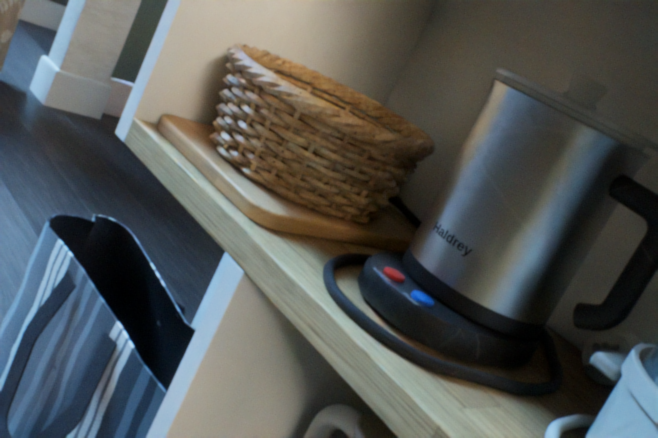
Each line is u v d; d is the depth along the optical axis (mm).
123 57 2163
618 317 415
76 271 731
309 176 528
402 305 429
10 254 1216
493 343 435
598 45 601
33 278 798
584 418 426
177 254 1515
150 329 870
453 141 688
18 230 1303
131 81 2213
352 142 517
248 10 612
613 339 514
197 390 501
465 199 444
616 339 513
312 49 668
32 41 2598
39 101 2019
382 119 642
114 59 2073
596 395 493
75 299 727
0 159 1547
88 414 679
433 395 379
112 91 2176
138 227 1550
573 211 425
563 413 438
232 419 536
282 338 525
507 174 428
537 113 418
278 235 496
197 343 495
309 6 645
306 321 427
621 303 413
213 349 491
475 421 374
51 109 2003
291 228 509
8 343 814
